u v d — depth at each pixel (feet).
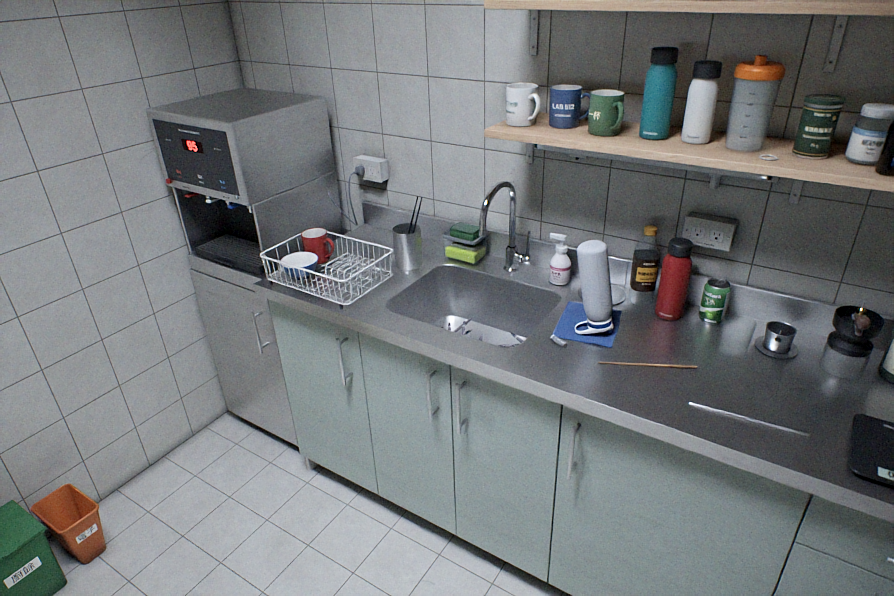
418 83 6.105
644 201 5.353
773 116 4.522
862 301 4.741
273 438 8.098
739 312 5.274
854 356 4.348
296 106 6.269
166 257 7.183
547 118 5.290
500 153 5.940
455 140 6.161
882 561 3.795
